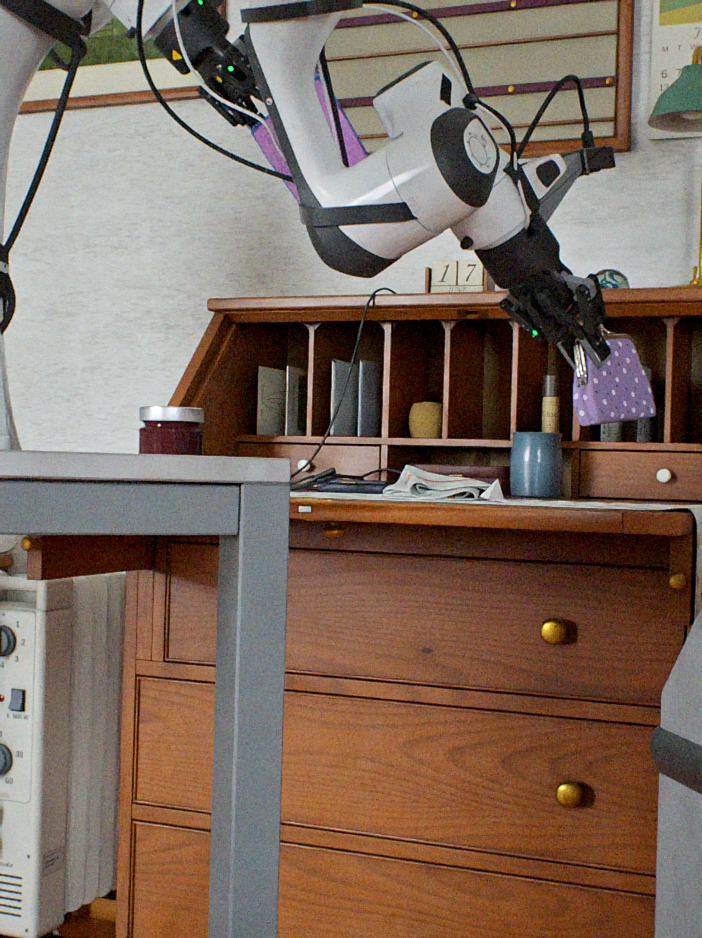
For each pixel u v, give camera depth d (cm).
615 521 127.0
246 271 229.9
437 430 199.1
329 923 171.2
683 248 202.1
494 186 130.8
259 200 229.1
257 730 84.8
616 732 157.6
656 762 90.2
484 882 163.5
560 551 160.2
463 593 164.9
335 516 137.9
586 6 206.7
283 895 173.7
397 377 200.7
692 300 176.6
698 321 197.7
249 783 84.5
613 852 157.6
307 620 172.8
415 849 166.7
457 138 121.2
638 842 156.5
